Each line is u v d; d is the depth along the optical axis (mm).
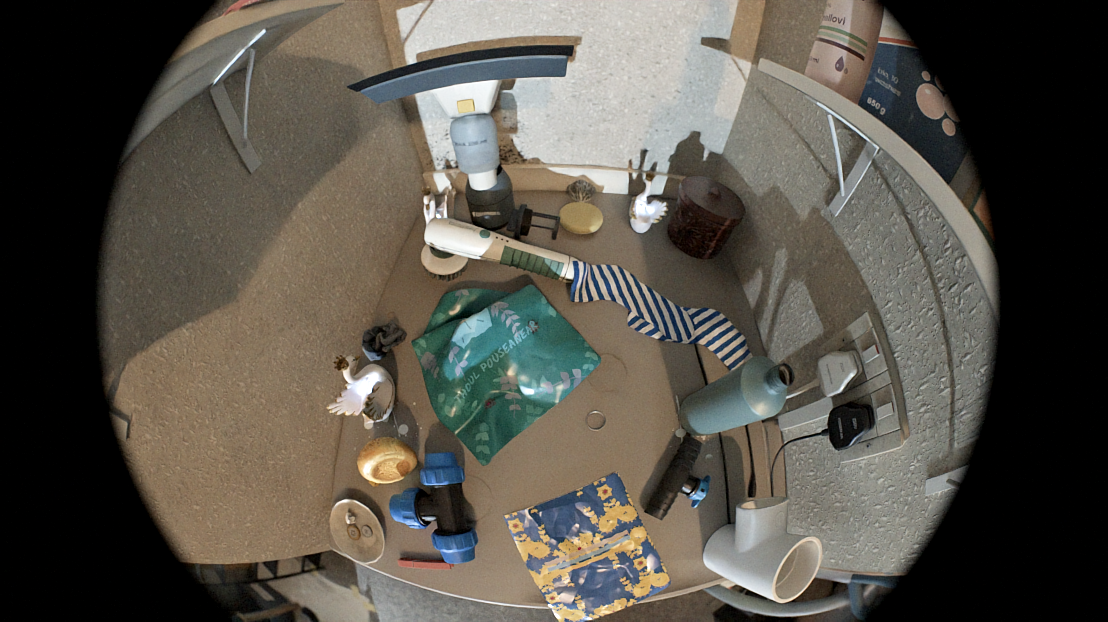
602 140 467
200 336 100
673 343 364
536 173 526
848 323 186
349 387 266
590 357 344
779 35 164
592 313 394
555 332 348
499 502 256
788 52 169
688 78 327
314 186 239
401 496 218
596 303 403
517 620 593
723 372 335
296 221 221
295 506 168
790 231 289
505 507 253
